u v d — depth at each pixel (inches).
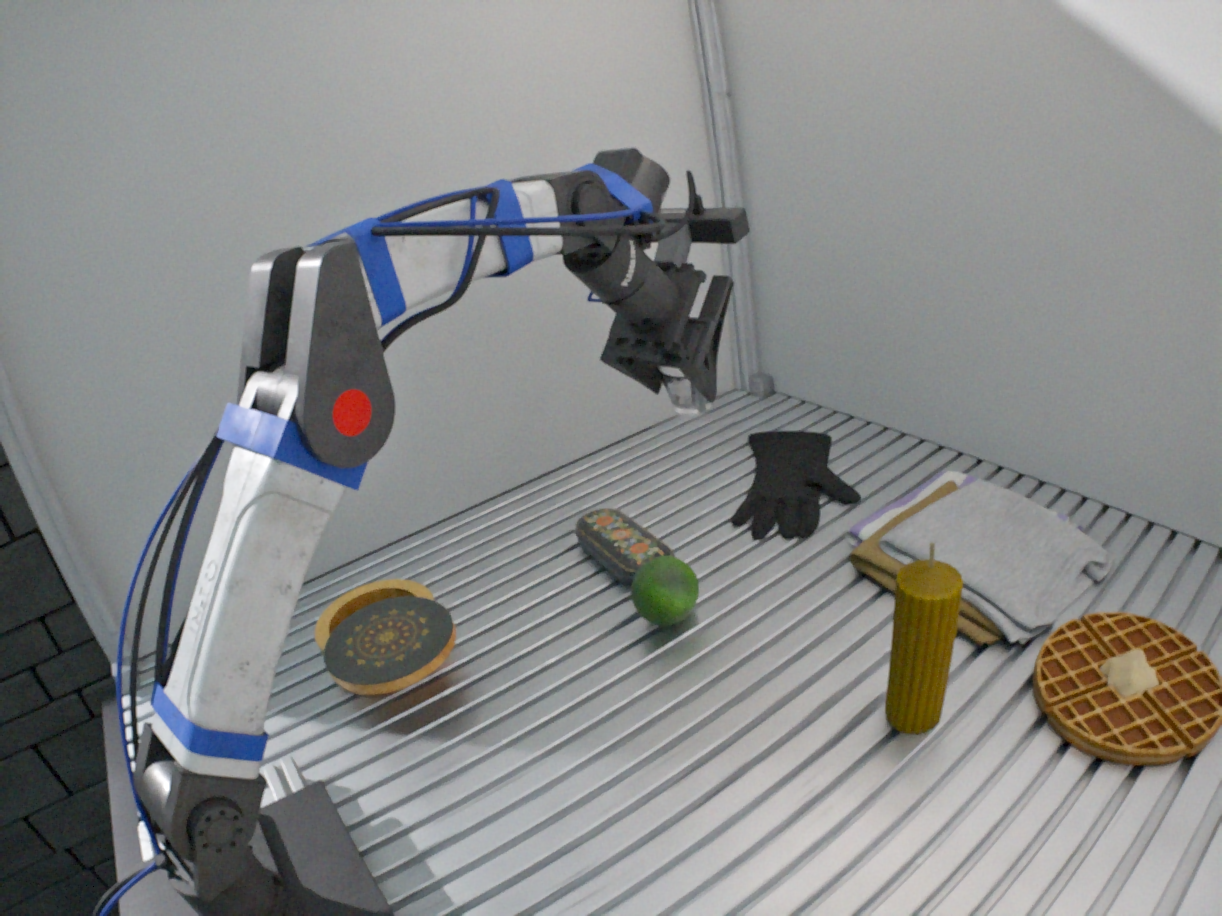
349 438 16.14
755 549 32.27
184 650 15.36
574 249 21.60
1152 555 26.23
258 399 16.48
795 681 24.86
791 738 23.18
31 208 22.91
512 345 38.19
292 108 28.18
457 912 18.67
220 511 16.22
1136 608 23.87
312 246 16.91
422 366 35.67
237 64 26.05
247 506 15.48
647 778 22.15
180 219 26.93
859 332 39.49
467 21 31.22
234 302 29.48
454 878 19.89
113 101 23.53
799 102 36.18
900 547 28.33
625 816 21.46
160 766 14.95
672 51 38.05
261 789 15.77
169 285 27.51
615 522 33.70
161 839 15.64
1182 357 24.60
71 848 46.31
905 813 19.27
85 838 46.52
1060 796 17.97
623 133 38.03
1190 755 17.60
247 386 16.90
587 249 22.99
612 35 35.71
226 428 16.43
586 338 40.65
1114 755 18.26
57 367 25.40
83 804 45.88
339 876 18.15
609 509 34.90
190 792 14.17
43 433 25.69
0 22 20.58
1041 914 15.34
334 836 19.51
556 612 30.58
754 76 37.78
